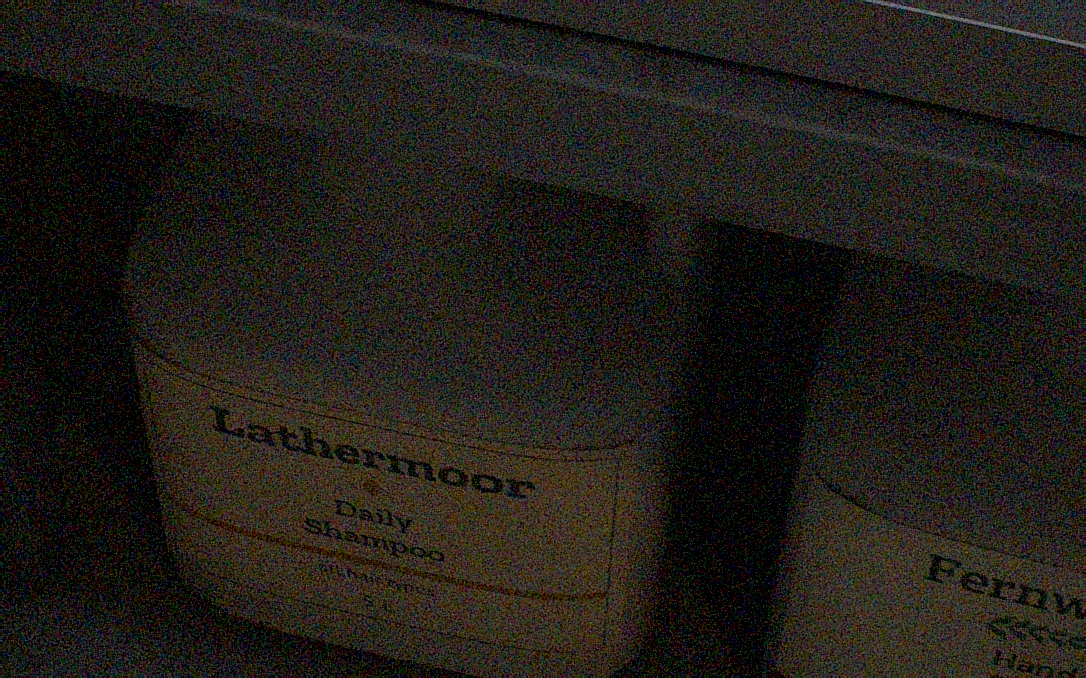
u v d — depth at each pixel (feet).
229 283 2.465
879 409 2.397
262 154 2.536
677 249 2.464
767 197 1.286
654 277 2.499
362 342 2.431
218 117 2.627
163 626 2.906
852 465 2.411
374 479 2.582
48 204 3.427
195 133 2.625
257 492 2.661
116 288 3.686
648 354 2.453
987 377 2.367
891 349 2.431
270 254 2.458
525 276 2.437
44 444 2.801
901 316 2.455
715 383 3.172
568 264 2.456
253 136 2.568
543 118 1.285
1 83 3.074
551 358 2.424
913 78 1.229
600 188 1.315
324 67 1.299
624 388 2.437
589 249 2.476
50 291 3.768
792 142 1.249
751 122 1.247
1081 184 1.222
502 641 2.779
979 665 2.567
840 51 1.229
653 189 1.305
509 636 2.767
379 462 2.555
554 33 1.278
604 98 1.261
